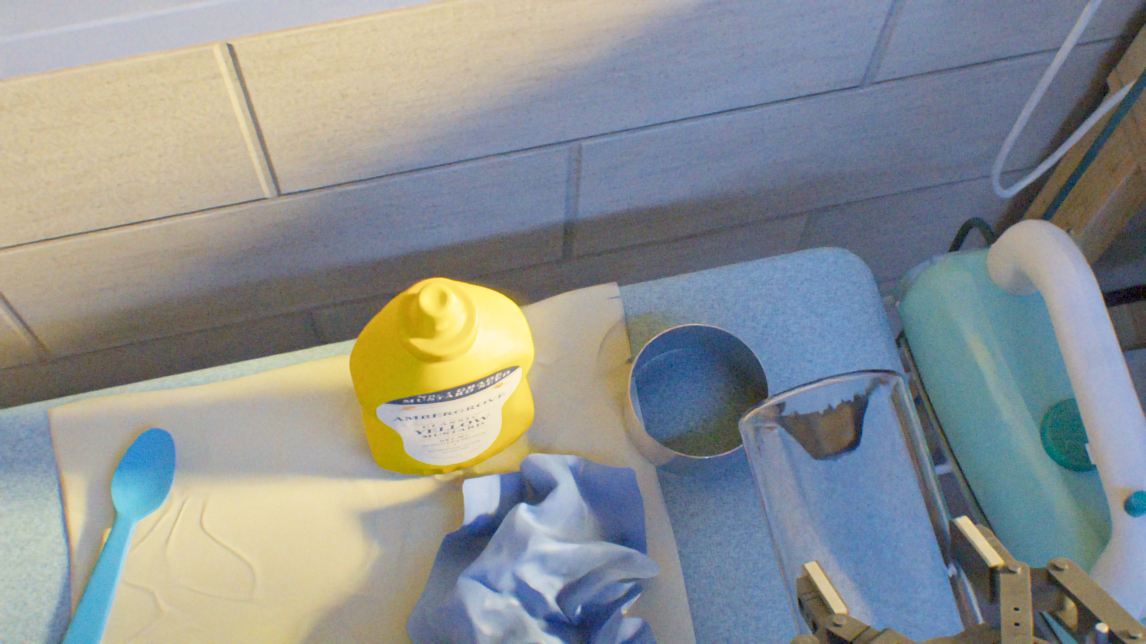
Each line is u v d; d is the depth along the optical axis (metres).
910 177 1.281
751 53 1.032
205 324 1.243
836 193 1.278
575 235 1.241
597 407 0.957
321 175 1.057
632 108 1.066
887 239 1.399
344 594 0.915
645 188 1.189
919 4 1.021
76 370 1.272
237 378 0.958
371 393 0.819
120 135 0.954
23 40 0.424
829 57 1.061
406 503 0.934
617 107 1.060
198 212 1.068
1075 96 1.206
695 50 1.012
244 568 0.919
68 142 0.948
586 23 0.953
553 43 0.966
